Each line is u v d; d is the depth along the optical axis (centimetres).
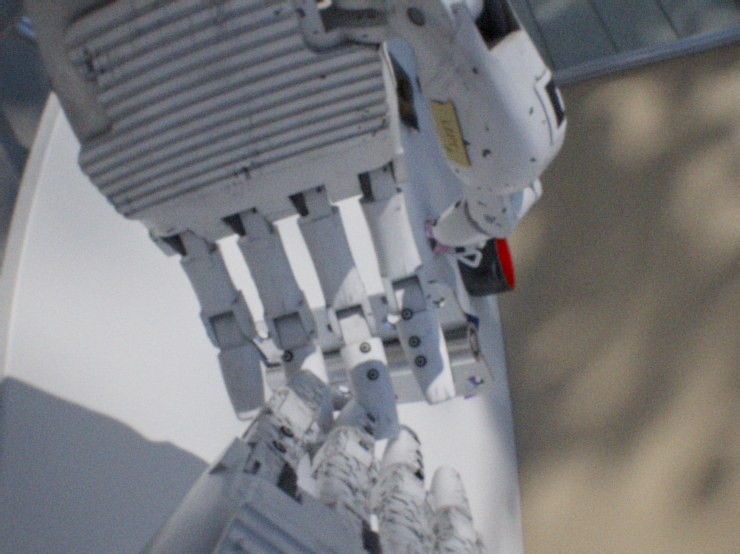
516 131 8.2
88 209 22.3
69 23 6.8
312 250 15.2
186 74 8.5
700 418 72.9
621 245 89.1
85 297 21.3
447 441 58.3
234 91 9.2
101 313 22.0
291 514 6.5
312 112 10.3
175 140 9.9
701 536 66.5
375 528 39.4
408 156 69.1
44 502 16.4
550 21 117.7
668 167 87.5
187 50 8.1
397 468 13.4
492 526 67.5
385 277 15.8
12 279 18.4
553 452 84.9
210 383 27.7
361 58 9.4
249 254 14.9
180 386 25.6
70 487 17.8
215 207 12.7
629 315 84.9
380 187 14.6
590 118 98.8
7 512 14.9
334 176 13.1
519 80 7.9
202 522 5.2
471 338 26.8
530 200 11.1
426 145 78.7
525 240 99.4
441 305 26.2
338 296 15.8
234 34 8.1
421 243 65.4
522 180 9.1
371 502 12.9
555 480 83.1
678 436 74.1
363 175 13.9
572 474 81.9
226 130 10.0
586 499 79.1
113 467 20.3
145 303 24.7
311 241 15.0
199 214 12.8
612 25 107.9
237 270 32.2
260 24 8.1
